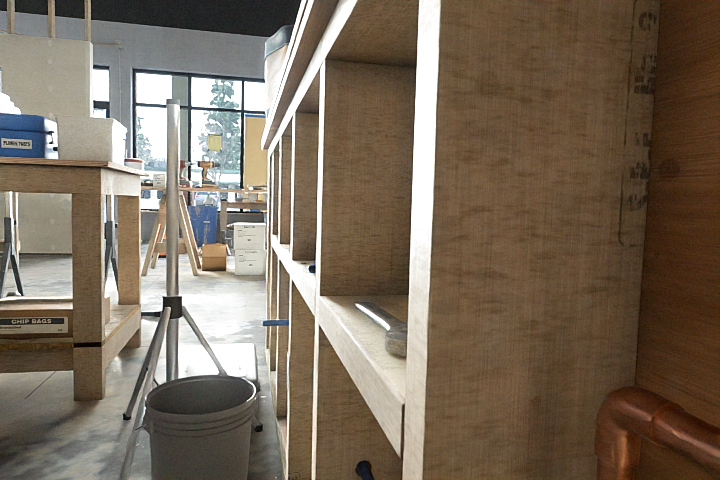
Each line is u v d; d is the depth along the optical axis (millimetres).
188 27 7825
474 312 283
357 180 677
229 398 1258
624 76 293
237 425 1092
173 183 1333
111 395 1720
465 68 271
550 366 296
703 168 267
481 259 282
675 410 199
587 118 290
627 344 307
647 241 304
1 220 5592
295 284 980
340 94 663
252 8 8015
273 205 1855
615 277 302
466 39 270
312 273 884
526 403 295
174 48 7802
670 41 289
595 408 306
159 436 1057
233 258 5831
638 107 297
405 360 405
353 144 672
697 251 270
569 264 294
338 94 662
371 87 672
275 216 1860
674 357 284
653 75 298
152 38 7722
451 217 276
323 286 677
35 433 1432
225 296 3533
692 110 274
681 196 281
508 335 289
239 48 8015
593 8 286
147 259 4325
